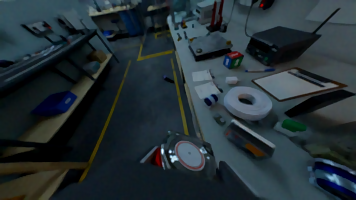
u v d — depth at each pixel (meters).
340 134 0.296
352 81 0.481
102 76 2.653
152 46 3.417
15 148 1.288
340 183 0.274
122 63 2.962
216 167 0.100
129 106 1.787
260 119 0.415
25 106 1.488
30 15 1.813
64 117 1.472
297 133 0.358
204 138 0.417
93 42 2.801
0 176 1.299
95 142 1.459
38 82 1.638
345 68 0.525
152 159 0.095
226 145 0.387
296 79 0.522
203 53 0.754
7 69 1.284
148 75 2.324
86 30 2.398
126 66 2.801
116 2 4.089
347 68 0.523
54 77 1.813
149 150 0.096
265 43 0.597
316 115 0.413
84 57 2.418
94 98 2.110
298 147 0.359
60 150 1.491
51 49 1.732
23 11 1.763
